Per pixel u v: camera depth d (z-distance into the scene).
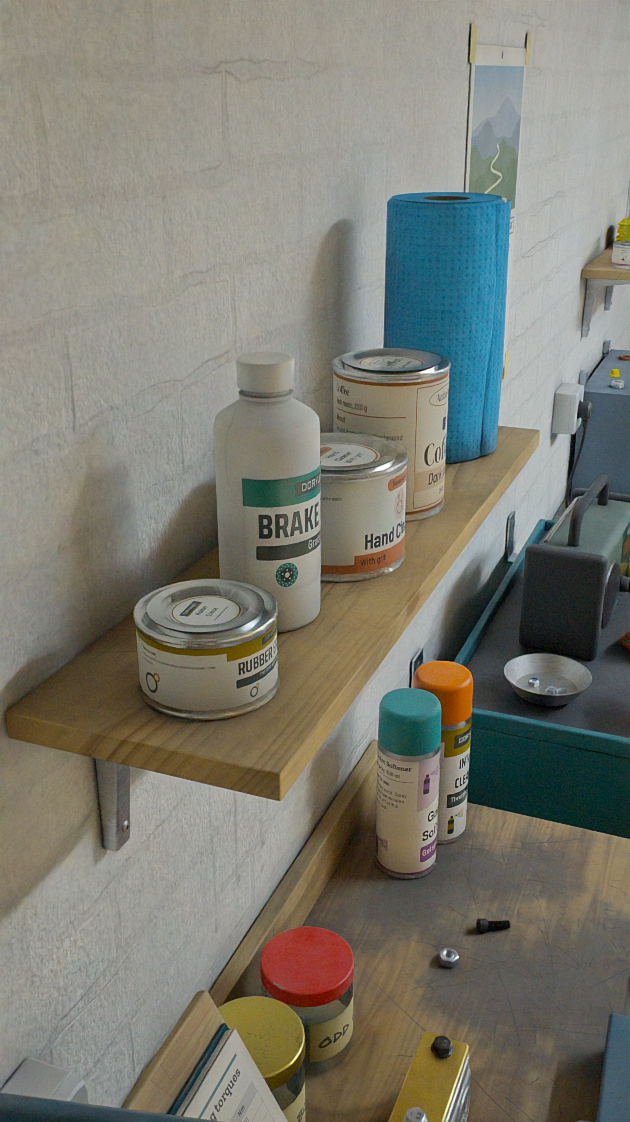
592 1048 0.988
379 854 1.203
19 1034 0.696
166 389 0.749
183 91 0.715
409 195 1.006
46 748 0.676
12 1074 0.696
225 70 0.762
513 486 1.944
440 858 1.226
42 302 0.608
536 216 1.787
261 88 0.816
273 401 0.667
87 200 0.633
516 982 1.059
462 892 1.175
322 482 0.759
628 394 2.404
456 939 1.111
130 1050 0.846
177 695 0.614
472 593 1.757
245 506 0.678
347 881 1.191
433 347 0.981
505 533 1.939
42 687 0.652
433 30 1.166
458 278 0.958
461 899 1.165
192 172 0.740
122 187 0.665
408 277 0.970
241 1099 0.730
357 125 1.004
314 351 0.987
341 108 0.964
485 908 1.152
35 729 0.623
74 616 0.683
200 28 0.723
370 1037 0.999
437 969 1.074
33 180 0.586
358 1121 0.920
